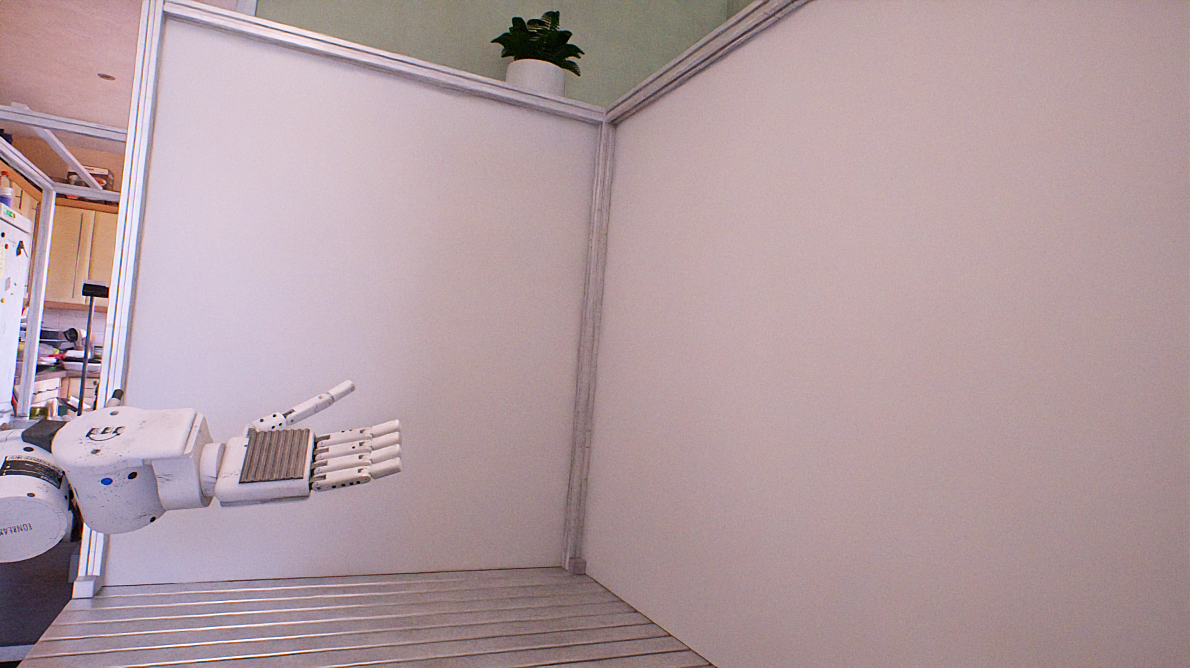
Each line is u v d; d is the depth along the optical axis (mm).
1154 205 558
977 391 683
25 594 2535
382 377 1324
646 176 1354
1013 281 660
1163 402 540
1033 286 642
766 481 953
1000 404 660
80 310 5318
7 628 2236
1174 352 537
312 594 1180
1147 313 556
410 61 1318
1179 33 554
